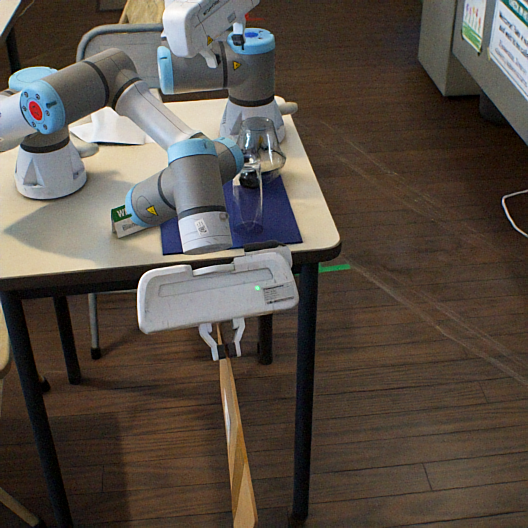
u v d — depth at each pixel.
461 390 2.093
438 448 1.936
